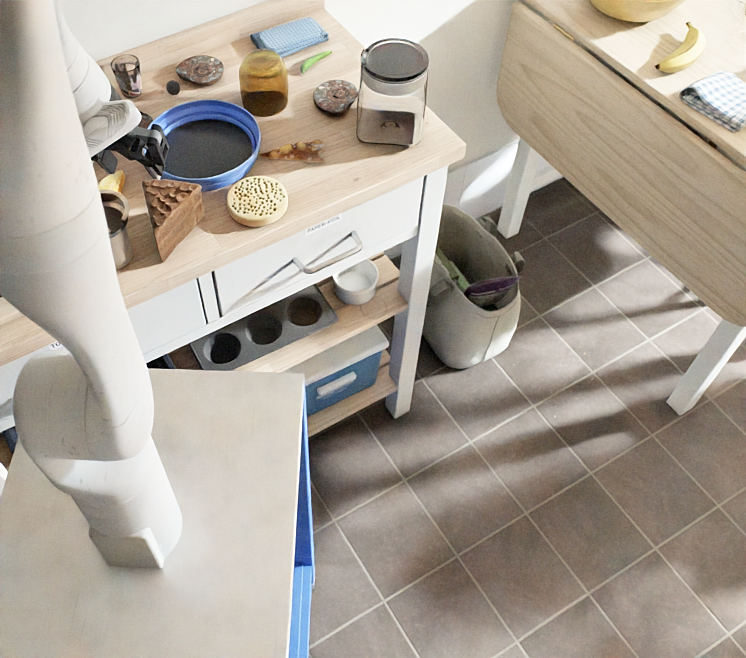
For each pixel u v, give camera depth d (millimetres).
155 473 775
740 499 1784
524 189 2121
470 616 1652
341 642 1630
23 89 445
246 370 1483
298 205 1173
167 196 1101
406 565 1720
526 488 1817
